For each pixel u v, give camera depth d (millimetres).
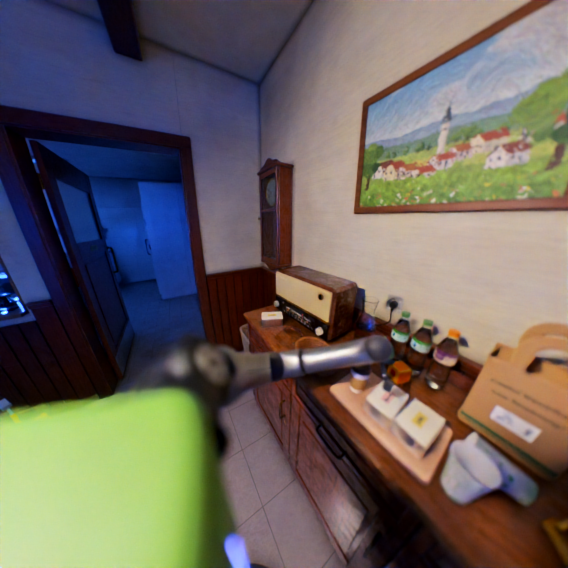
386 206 745
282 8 879
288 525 805
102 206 3946
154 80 1095
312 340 885
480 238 517
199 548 63
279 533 780
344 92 811
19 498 69
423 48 532
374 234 836
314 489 762
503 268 483
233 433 1237
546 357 432
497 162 448
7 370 1063
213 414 174
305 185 1190
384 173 727
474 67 443
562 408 312
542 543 261
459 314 596
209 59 1183
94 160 2861
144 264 4769
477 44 427
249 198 1707
